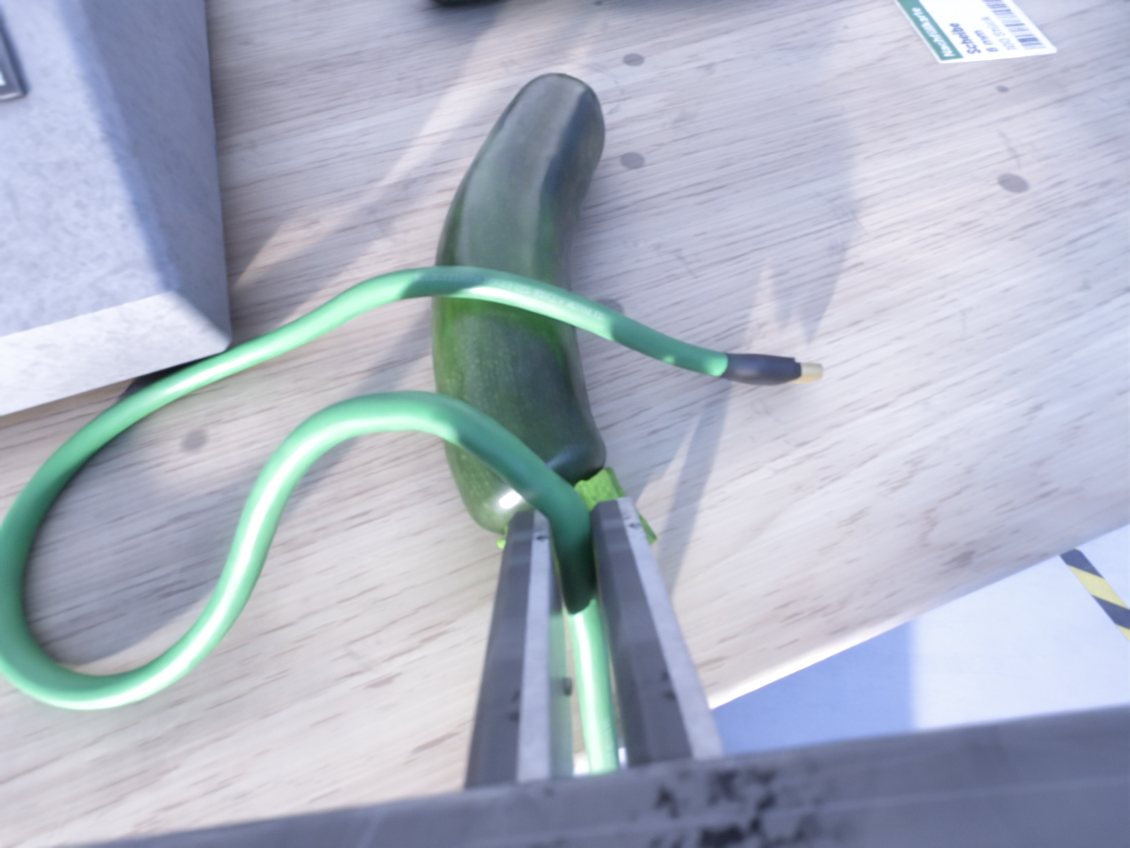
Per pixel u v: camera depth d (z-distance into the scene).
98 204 0.133
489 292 0.118
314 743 0.122
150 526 0.147
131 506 0.150
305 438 0.096
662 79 0.239
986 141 0.214
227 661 0.131
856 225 0.194
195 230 0.157
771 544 0.141
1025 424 0.155
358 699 0.126
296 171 0.215
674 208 0.200
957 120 0.220
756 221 0.196
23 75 0.132
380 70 0.247
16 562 0.139
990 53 0.239
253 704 0.126
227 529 0.146
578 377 0.129
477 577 0.138
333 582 0.139
